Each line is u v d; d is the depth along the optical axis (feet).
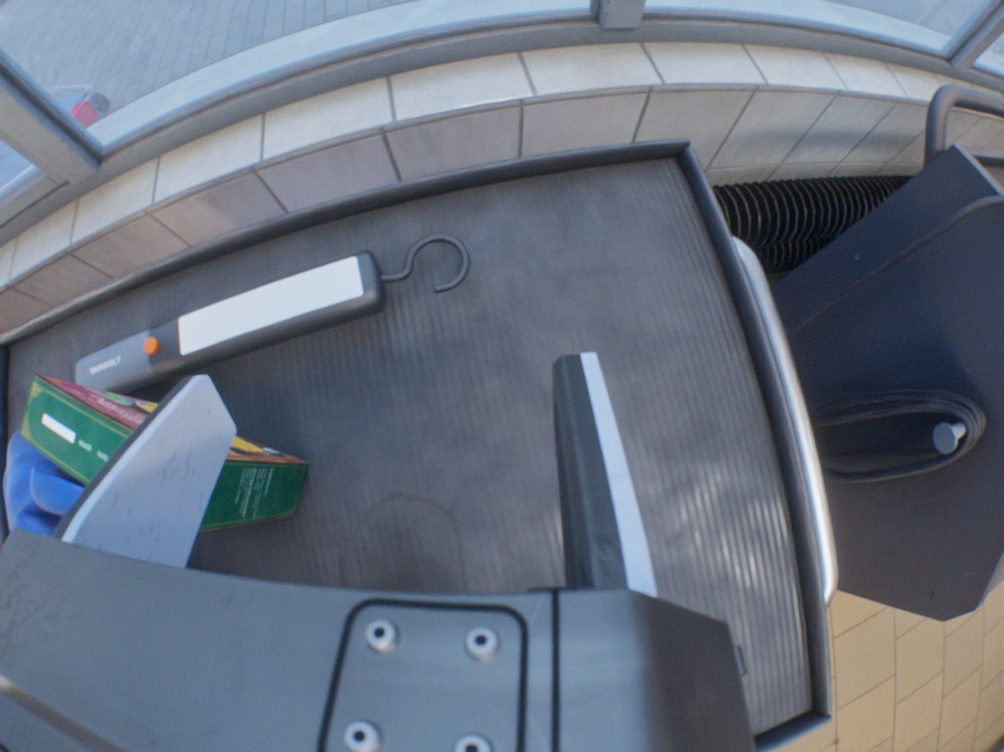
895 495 1.644
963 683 3.324
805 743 3.368
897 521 1.632
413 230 1.063
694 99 2.085
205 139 1.925
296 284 0.943
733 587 0.897
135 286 1.037
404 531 0.930
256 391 0.990
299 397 0.987
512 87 1.942
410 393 0.987
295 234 1.067
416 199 1.088
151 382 0.952
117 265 2.185
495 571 0.913
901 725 3.297
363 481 0.951
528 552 0.921
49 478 0.774
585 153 1.042
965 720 3.181
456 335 1.012
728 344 1.005
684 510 0.934
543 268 1.042
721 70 1.989
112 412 0.574
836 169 2.973
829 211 2.774
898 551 1.622
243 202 2.121
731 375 0.991
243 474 0.691
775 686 0.841
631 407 0.979
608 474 0.219
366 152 2.056
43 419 0.542
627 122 2.228
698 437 0.965
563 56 1.989
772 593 0.890
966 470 1.214
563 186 1.085
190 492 0.307
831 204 2.816
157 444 0.276
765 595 0.890
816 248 3.524
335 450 0.964
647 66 1.980
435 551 0.922
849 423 1.947
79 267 2.034
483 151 2.272
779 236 2.912
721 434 0.965
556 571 0.912
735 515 0.929
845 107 2.175
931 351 1.353
